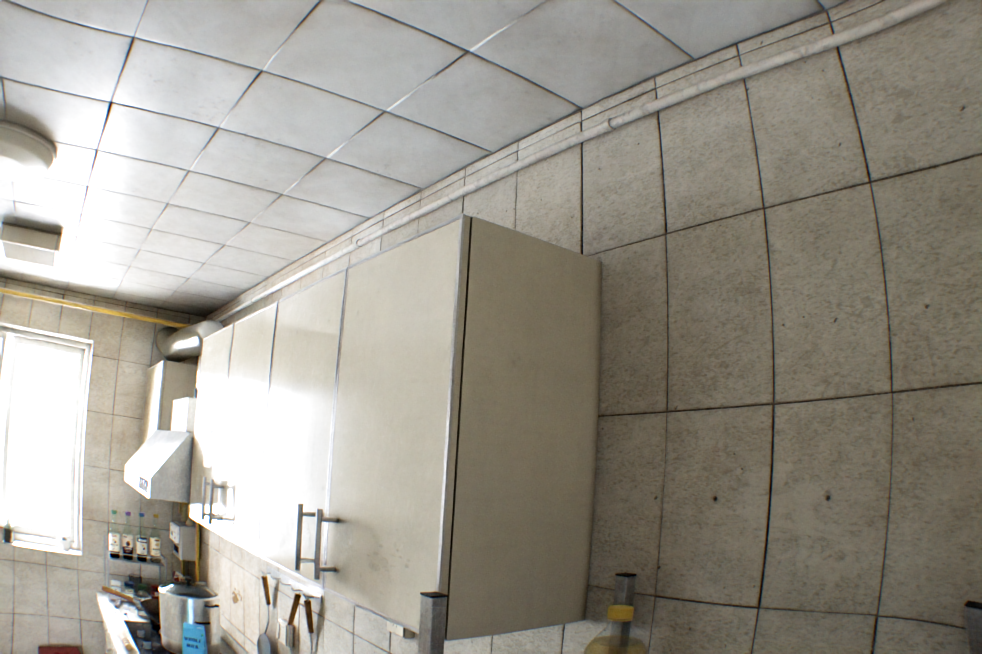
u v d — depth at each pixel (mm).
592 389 1153
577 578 1087
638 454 1072
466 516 963
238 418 1787
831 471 778
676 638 929
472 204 1584
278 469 1483
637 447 1076
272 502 1490
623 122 1164
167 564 3278
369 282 1242
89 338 3163
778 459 855
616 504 1090
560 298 1129
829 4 816
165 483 2140
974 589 575
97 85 1182
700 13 930
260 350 1706
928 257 687
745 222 960
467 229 1025
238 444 1758
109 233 2193
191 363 3534
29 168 1431
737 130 986
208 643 2203
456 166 1635
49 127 1340
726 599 874
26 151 1352
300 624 2030
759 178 944
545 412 1079
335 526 1209
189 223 2101
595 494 1133
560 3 968
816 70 853
